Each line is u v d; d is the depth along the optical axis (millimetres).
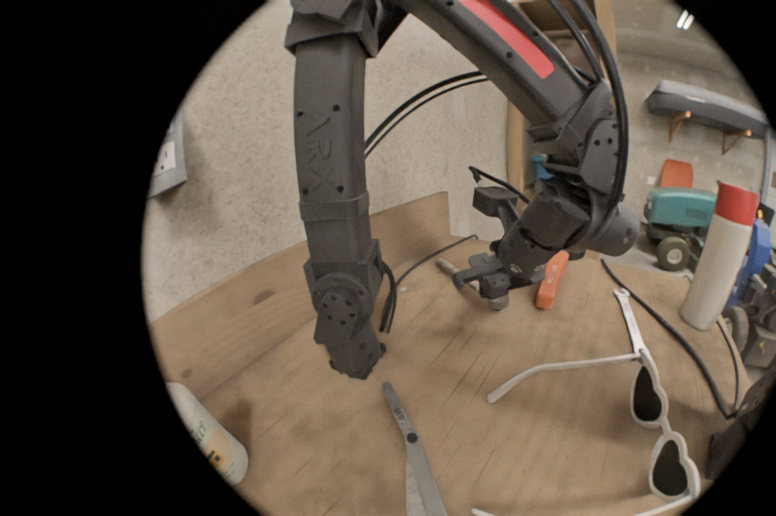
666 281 399
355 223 181
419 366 264
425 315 350
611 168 177
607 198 194
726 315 1056
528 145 1244
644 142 2750
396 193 489
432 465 162
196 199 172
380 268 246
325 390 224
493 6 121
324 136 145
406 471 153
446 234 640
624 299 352
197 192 172
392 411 204
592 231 203
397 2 133
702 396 176
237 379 211
